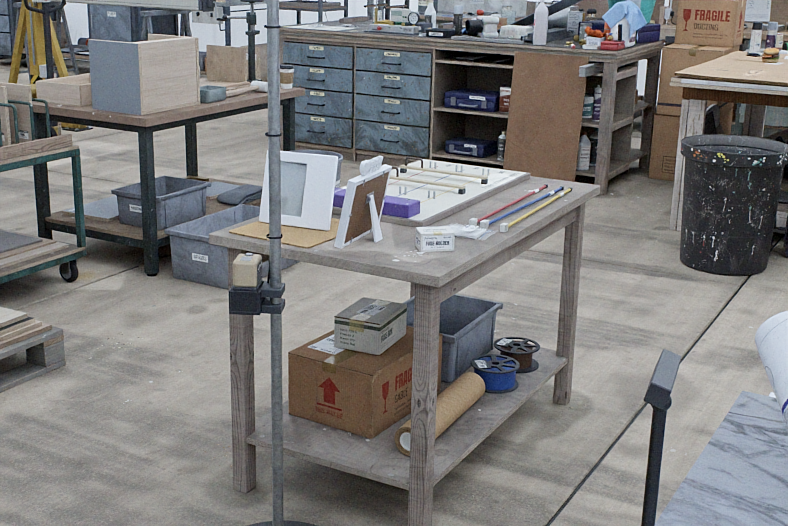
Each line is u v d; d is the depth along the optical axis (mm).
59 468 3229
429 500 2825
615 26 6784
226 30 10846
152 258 5020
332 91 8260
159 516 2976
